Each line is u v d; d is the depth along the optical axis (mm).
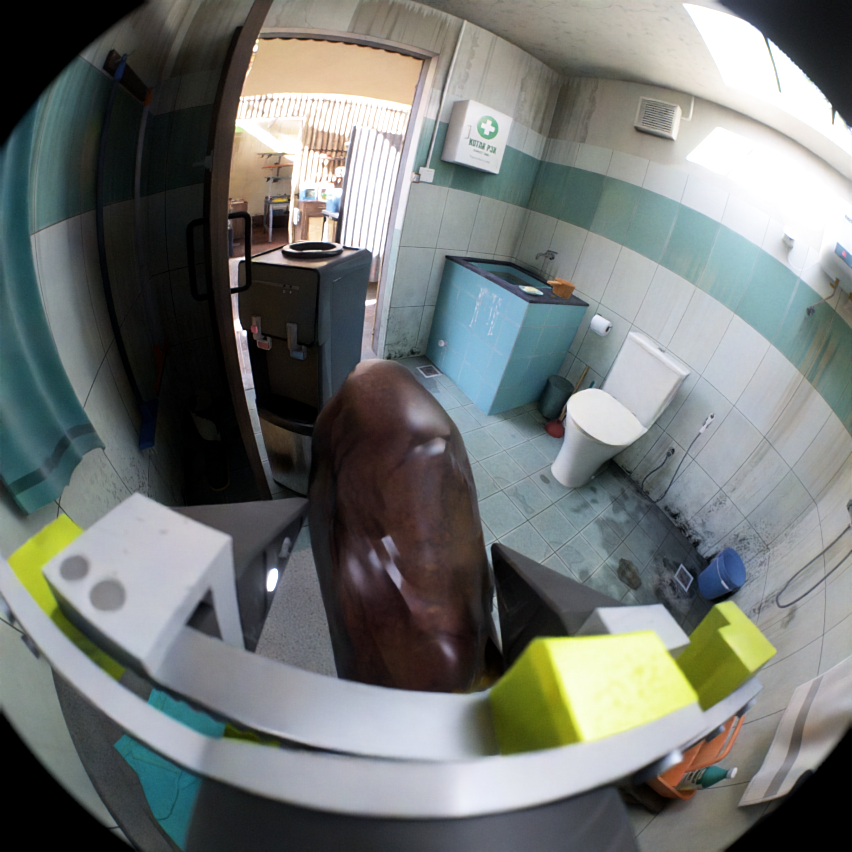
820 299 514
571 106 1172
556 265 1834
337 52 1142
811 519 677
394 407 110
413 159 1285
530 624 72
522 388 1950
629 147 1064
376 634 81
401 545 92
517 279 2067
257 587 61
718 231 896
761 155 430
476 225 1774
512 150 1452
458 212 1647
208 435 1154
